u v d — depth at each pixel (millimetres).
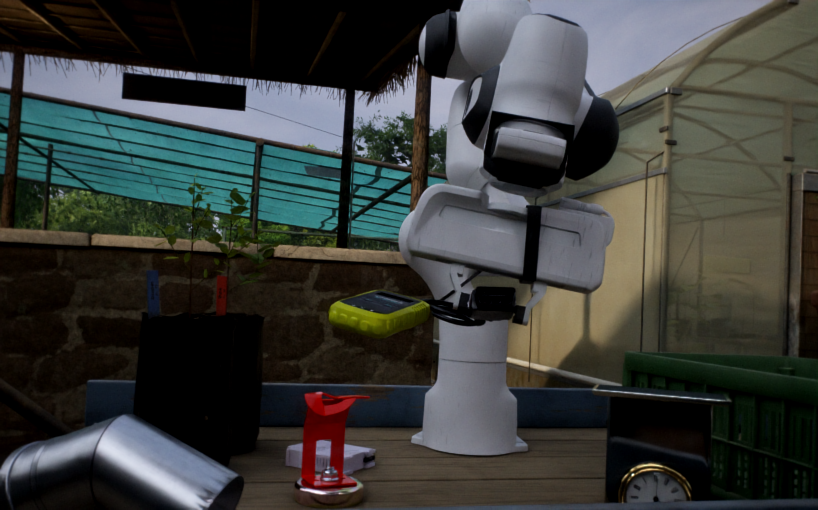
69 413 2725
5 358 2679
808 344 3400
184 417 830
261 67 5586
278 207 13898
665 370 945
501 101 718
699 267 3331
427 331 3059
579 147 789
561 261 691
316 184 10434
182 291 2825
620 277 3625
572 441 1212
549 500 836
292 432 1178
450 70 1142
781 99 3450
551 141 637
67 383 2725
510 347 5050
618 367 3599
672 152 3308
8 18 4364
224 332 871
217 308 1008
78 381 2734
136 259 2795
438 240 702
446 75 1159
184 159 9977
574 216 697
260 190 11984
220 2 3569
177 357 832
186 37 4336
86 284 2758
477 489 870
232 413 908
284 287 2928
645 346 3369
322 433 823
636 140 3552
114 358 2766
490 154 689
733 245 3374
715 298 3346
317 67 5347
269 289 2910
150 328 848
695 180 3336
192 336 839
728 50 3390
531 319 4522
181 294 2824
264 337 2897
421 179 3120
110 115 7972
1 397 1090
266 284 2908
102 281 2767
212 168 10363
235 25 4034
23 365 2686
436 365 6938
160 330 835
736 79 3395
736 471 813
